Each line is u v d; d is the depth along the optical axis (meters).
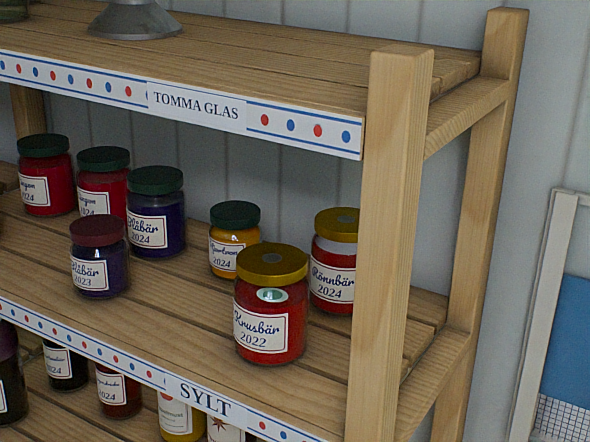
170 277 0.937
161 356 0.775
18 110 1.186
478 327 0.892
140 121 1.103
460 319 0.870
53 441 1.137
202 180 1.076
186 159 1.079
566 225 0.782
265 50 0.755
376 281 0.571
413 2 0.808
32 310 0.855
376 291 0.575
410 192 0.546
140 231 0.958
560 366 0.855
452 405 0.920
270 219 1.031
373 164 0.536
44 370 1.305
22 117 1.187
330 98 0.574
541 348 0.849
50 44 0.743
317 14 0.878
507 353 0.899
